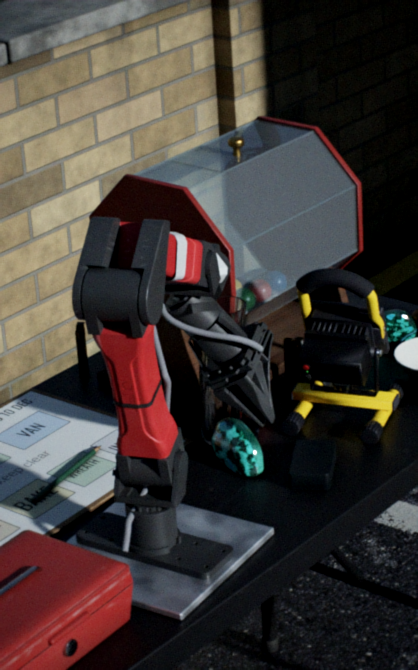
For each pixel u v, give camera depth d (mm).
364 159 4660
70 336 3902
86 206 3842
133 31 3823
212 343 2257
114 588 1998
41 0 3796
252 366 2246
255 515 2253
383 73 4636
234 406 2294
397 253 4902
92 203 3855
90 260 1972
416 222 4944
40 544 2062
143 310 1941
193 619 2043
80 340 2631
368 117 4628
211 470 2369
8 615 1926
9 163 3622
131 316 1951
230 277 2426
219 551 2139
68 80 3700
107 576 1994
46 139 3692
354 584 2948
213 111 4110
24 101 3612
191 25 3972
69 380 2647
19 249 3708
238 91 4074
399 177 4818
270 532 2196
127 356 1997
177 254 2097
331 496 2285
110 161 3868
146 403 2043
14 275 3715
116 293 1946
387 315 2649
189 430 2478
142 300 1937
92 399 2585
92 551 2175
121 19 3740
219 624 2079
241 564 2148
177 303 2240
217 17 4011
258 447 2337
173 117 4001
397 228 4871
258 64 4109
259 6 4060
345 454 2386
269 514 2253
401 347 2596
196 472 2366
